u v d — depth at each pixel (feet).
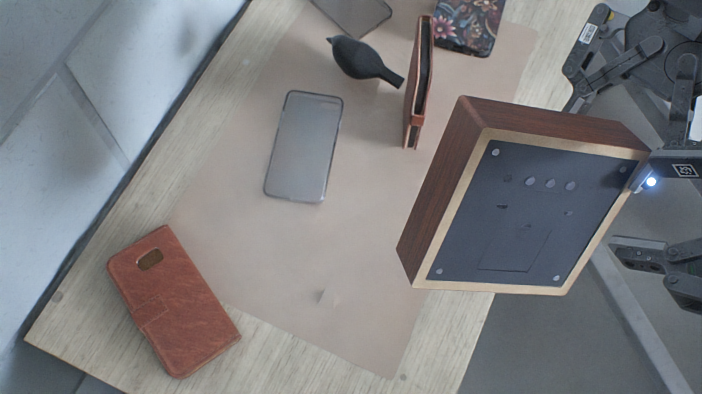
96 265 2.211
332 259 2.235
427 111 2.491
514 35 2.651
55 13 1.697
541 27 2.675
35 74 1.719
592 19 1.585
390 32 2.645
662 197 4.619
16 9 1.566
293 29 2.641
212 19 2.529
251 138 2.426
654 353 3.697
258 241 2.257
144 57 2.183
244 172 2.367
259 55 2.587
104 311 2.146
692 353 4.161
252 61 2.574
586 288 4.327
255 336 2.122
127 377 2.060
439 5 2.632
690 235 4.501
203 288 2.128
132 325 2.129
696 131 2.743
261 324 2.139
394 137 2.441
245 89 2.519
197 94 2.505
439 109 2.496
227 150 2.403
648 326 3.762
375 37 2.633
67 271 2.273
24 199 1.887
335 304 2.157
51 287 2.230
